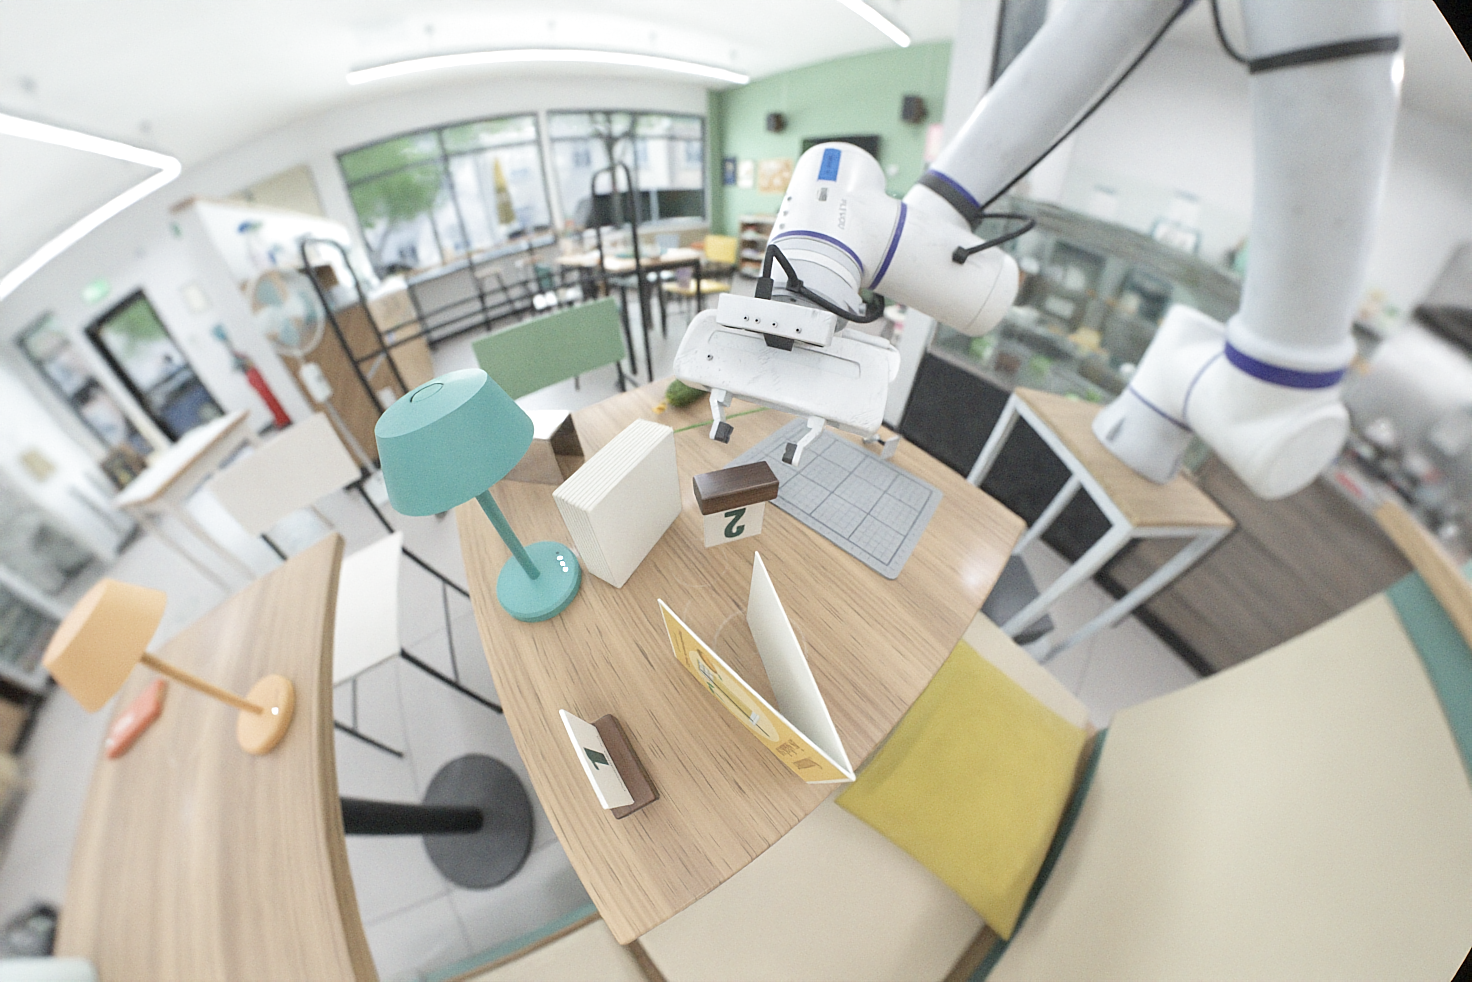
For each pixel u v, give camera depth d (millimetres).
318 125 1278
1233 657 500
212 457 689
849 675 258
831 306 256
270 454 461
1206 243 826
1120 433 406
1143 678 715
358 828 303
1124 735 291
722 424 318
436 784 653
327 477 574
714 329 310
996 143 212
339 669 475
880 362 261
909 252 245
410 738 744
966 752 322
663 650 280
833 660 268
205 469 660
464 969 272
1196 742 170
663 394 578
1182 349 263
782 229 262
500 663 265
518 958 232
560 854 592
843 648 275
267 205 1392
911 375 1457
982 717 349
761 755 219
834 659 269
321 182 1634
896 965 208
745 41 1904
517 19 1174
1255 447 161
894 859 309
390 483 161
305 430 499
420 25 872
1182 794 146
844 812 366
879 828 311
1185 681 647
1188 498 332
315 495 569
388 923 371
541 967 214
